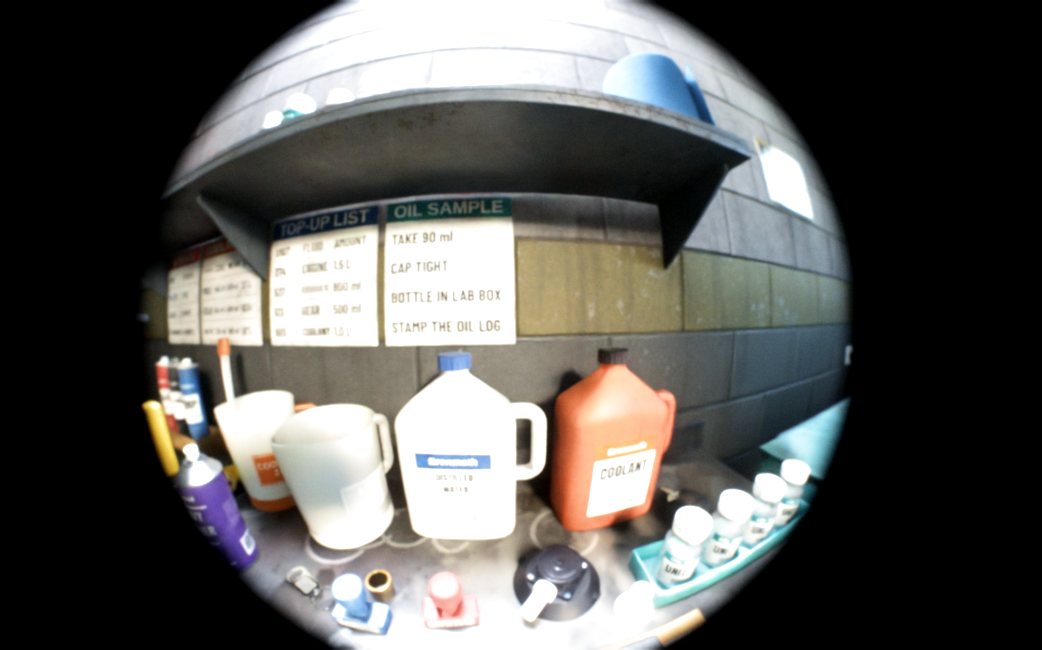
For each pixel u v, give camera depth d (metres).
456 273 0.457
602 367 0.342
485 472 0.288
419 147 0.296
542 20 0.431
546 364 0.475
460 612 0.165
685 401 0.488
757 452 0.508
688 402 0.489
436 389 0.313
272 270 0.445
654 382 0.483
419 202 0.449
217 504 0.153
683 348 0.482
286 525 0.256
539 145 0.302
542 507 0.365
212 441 0.365
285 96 0.422
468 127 0.263
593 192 0.437
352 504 0.260
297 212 0.428
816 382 0.509
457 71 0.438
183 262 0.430
